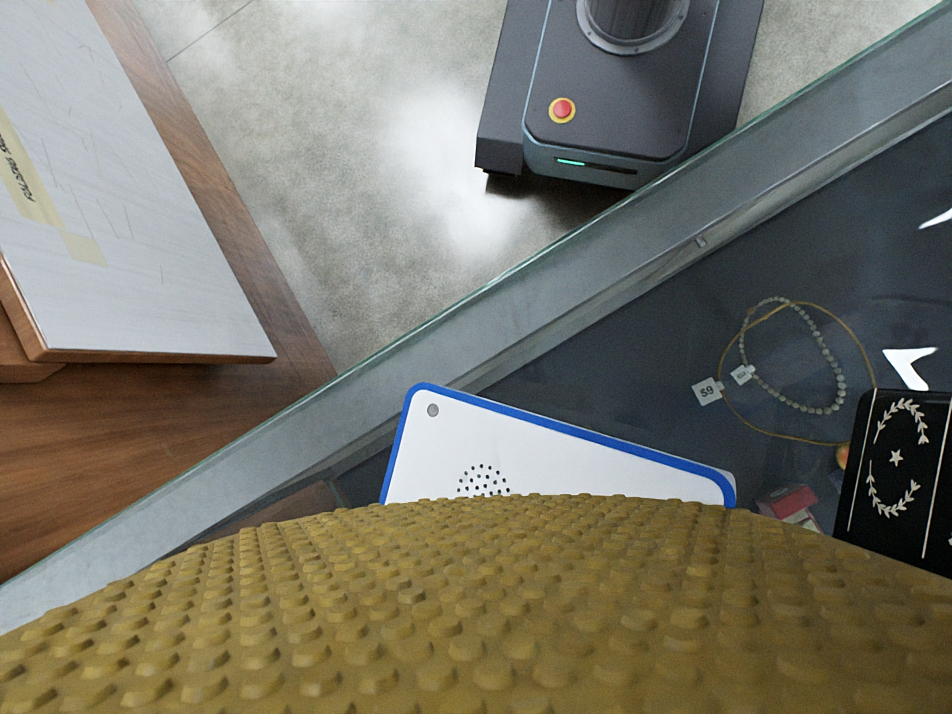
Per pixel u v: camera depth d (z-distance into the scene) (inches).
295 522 3.72
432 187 47.05
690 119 34.77
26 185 20.07
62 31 29.90
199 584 2.41
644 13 32.38
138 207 26.44
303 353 42.32
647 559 2.40
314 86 49.52
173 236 28.02
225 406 28.04
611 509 3.67
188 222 30.53
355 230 47.90
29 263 18.07
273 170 49.59
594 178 40.33
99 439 19.42
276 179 49.48
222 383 29.01
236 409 28.85
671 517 3.26
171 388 24.77
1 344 16.49
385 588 2.20
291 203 49.07
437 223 46.75
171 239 27.65
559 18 36.56
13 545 14.91
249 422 29.33
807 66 42.83
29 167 20.81
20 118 22.12
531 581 2.18
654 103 35.15
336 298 47.74
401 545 2.96
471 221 46.28
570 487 6.71
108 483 18.72
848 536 7.56
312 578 2.36
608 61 35.82
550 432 6.97
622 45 35.39
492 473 7.31
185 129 46.15
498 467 7.27
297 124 49.53
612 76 35.71
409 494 7.96
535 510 3.67
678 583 2.05
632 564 2.29
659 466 6.20
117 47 42.60
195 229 30.85
